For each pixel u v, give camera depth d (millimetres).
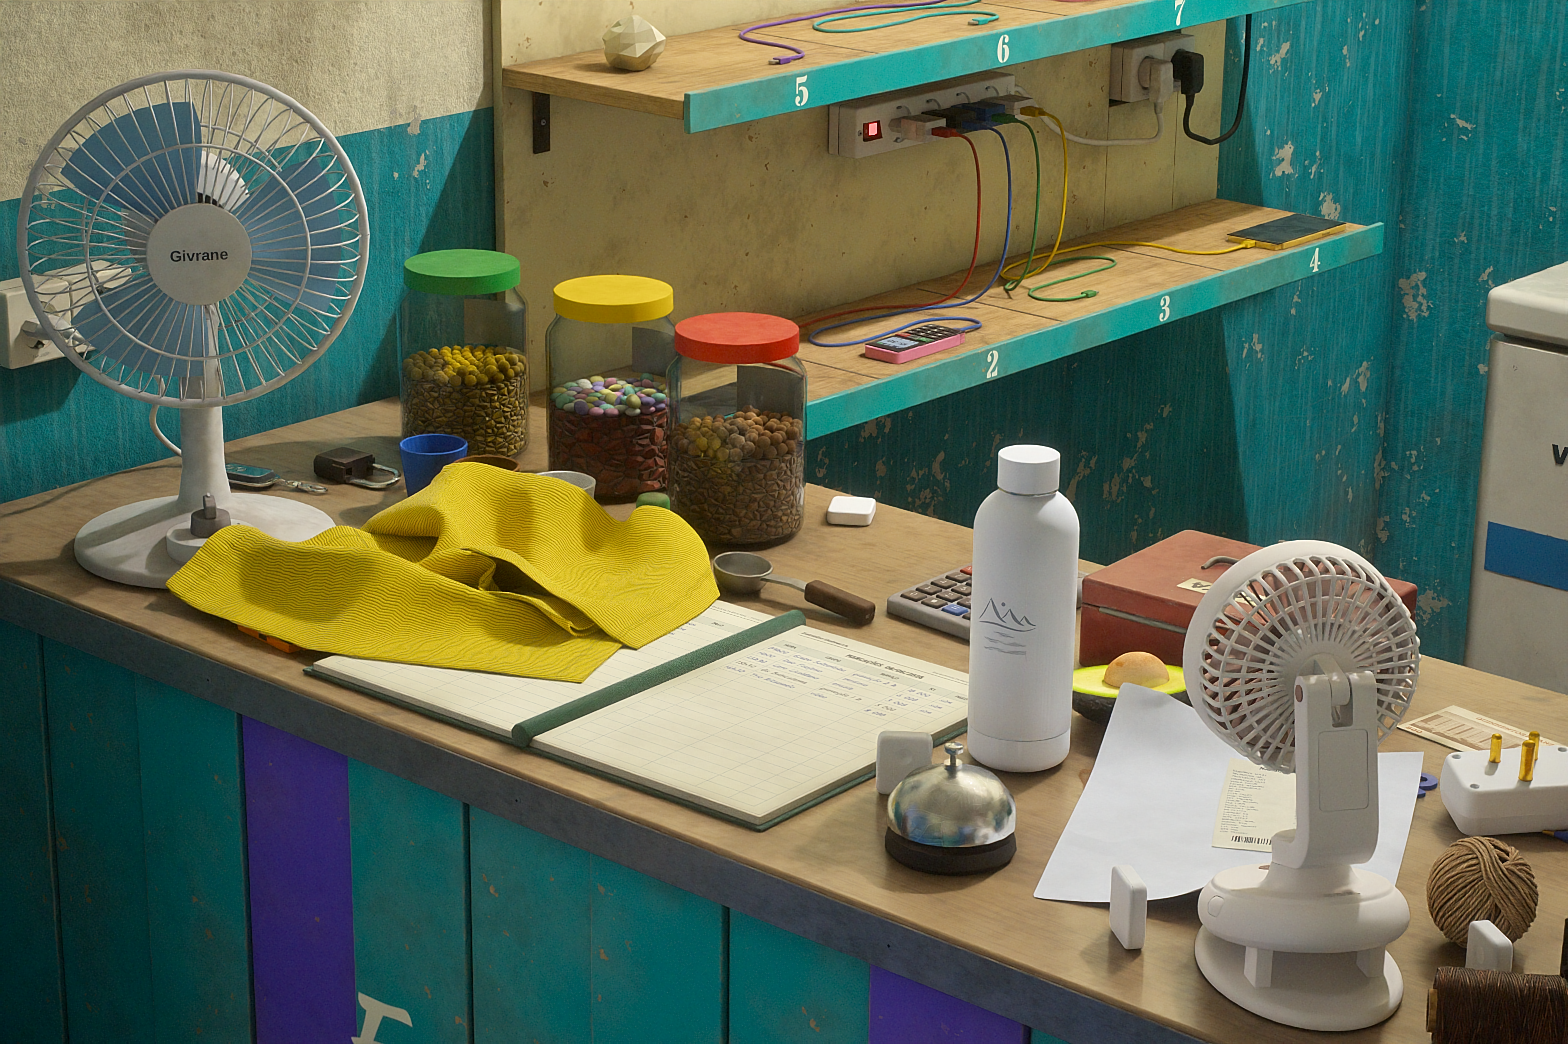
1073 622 2166
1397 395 4506
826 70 3043
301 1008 2464
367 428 2930
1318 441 4404
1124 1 3462
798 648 2383
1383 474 4552
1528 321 3688
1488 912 1907
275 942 2466
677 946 2153
